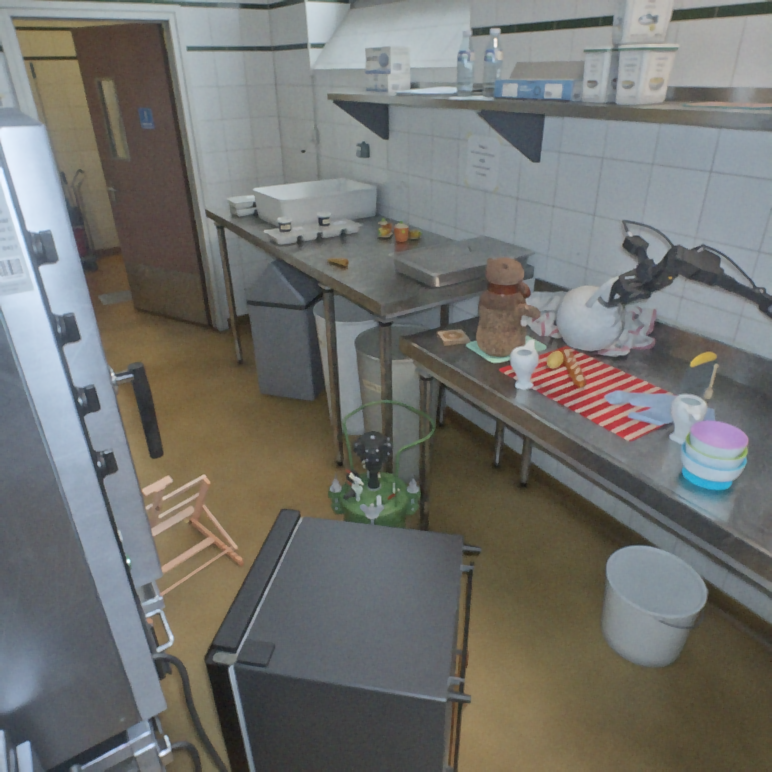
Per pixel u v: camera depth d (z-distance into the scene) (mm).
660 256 1998
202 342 4391
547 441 1654
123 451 1136
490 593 2262
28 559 855
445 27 2778
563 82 1814
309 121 3821
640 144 1951
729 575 2103
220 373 3938
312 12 3512
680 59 1772
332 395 2801
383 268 2476
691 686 1913
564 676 1951
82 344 1019
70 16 3336
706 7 1675
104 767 1112
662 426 1626
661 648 1918
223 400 3616
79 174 6026
